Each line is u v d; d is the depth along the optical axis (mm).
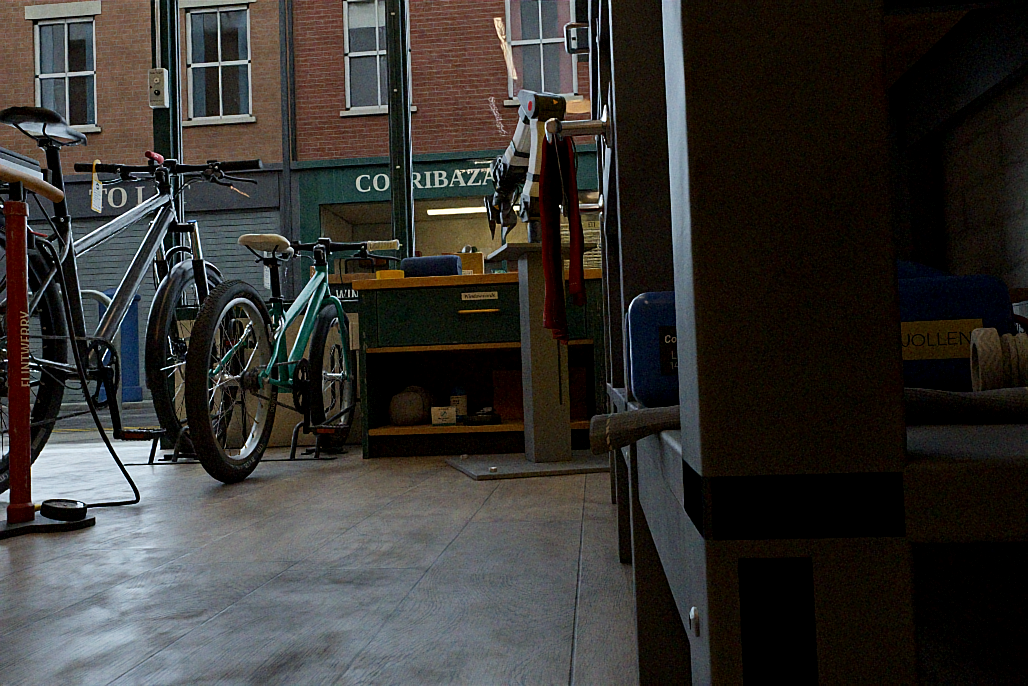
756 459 193
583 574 1047
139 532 1472
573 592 963
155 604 979
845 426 191
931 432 264
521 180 2466
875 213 192
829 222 193
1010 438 236
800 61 195
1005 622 797
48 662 784
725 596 193
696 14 197
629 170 622
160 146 3463
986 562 1032
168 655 792
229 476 2117
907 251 1581
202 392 1962
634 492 614
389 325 2696
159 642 833
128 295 2528
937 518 189
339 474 2265
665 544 378
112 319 2453
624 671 705
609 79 1123
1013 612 827
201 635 851
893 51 1295
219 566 1172
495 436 2690
